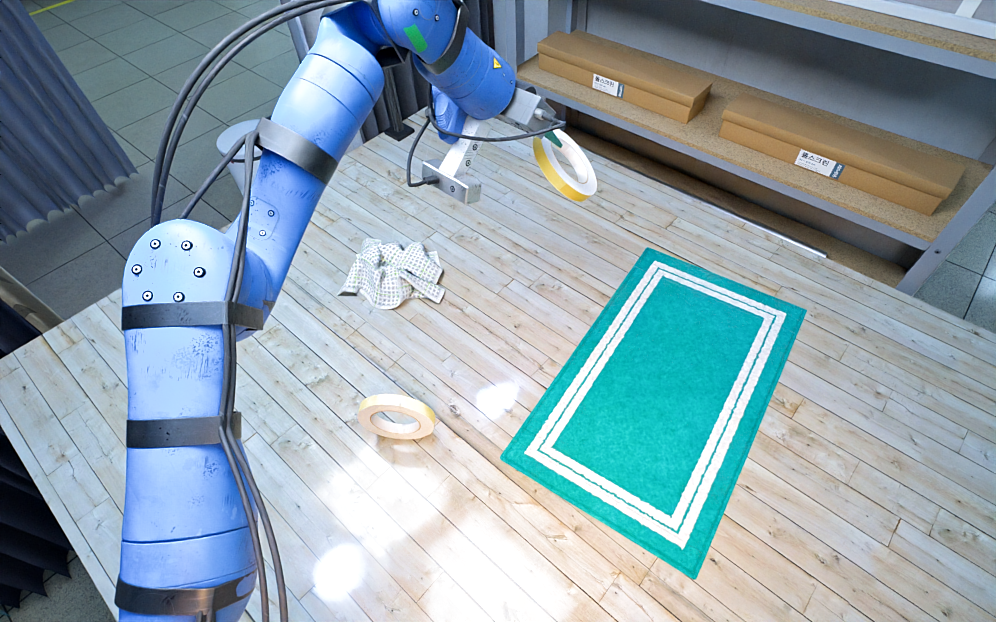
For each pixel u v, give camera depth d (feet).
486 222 4.002
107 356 3.355
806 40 4.412
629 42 5.461
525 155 4.502
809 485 2.699
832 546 2.518
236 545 1.304
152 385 1.280
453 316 3.456
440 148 4.607
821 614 2.347
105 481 2.844
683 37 5.065
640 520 2.615
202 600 1.209
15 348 3.830
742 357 3.176
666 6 4.991
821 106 4.647
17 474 4.133
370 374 3.203
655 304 3.449
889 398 2.984
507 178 4.319
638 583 2.449
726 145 4.344
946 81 3.978
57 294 7.409
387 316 3.475
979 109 3.953
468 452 2.874
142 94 10.728
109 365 3.312
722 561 2.494
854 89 4.403
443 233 3.944
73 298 7.351
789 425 2.905
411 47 1.644
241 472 1.347
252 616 2.421
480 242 3.871
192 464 1.265
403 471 2.820
